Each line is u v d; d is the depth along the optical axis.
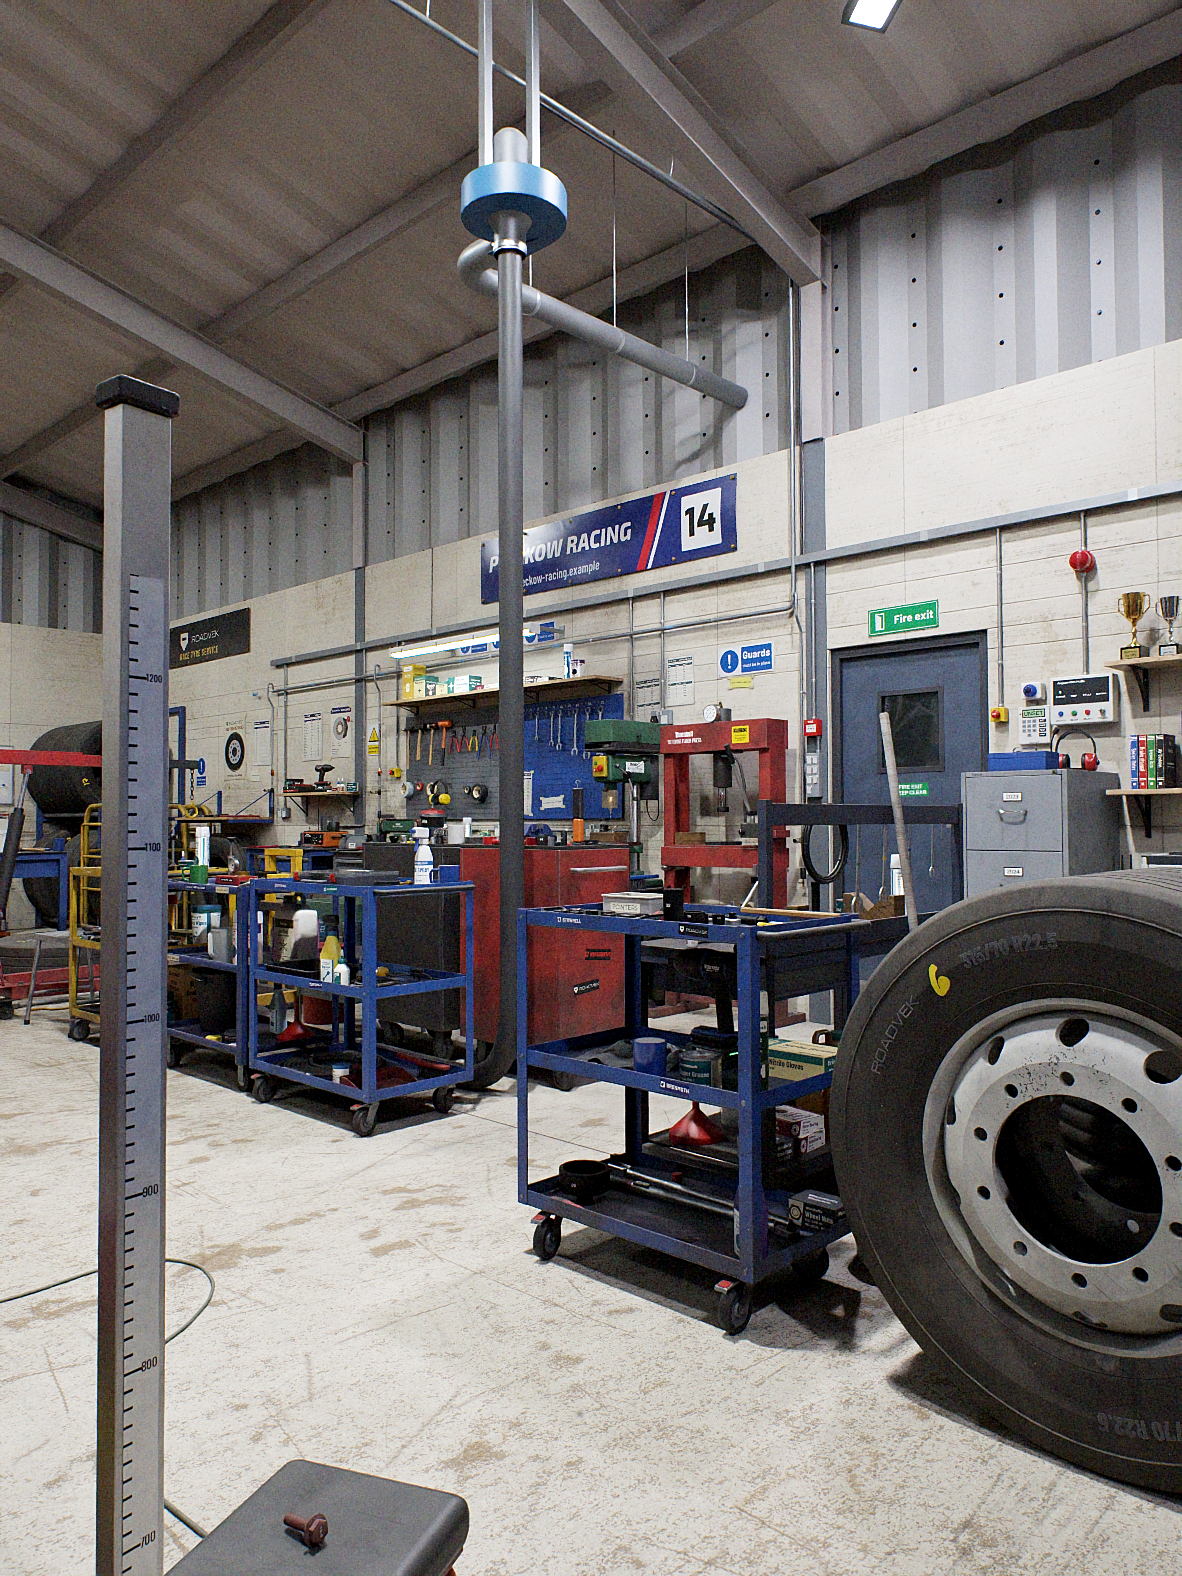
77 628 12.200
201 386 9.235
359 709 9.118
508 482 4.423
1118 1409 1.830
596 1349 2.327
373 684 9.011
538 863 4.600
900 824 3.414
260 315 7.773
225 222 7.159
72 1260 2.811
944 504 5.595
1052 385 5.228
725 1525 1.745
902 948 2.128
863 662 5.966
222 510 11.071
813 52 5.251
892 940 3.436
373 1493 1.207
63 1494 1.832
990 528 5.393
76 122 6.490
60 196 7.174
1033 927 1.939
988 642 5.421
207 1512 1.783
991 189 5.576
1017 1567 1.644
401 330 8.032
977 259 5.578
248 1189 3.349
